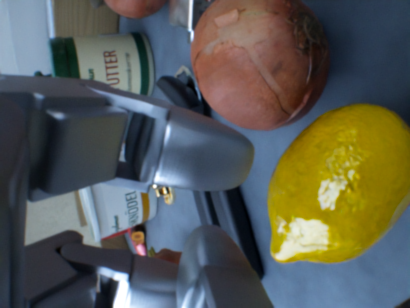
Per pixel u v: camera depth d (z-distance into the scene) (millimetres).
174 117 94
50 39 360
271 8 134
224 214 281
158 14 370
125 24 492
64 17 466
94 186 454
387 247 167
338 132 120
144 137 98
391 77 146
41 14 602
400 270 161
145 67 404
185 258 90
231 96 146
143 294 109
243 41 135
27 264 92
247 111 150
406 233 155
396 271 164
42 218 948
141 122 102
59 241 109
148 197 504
